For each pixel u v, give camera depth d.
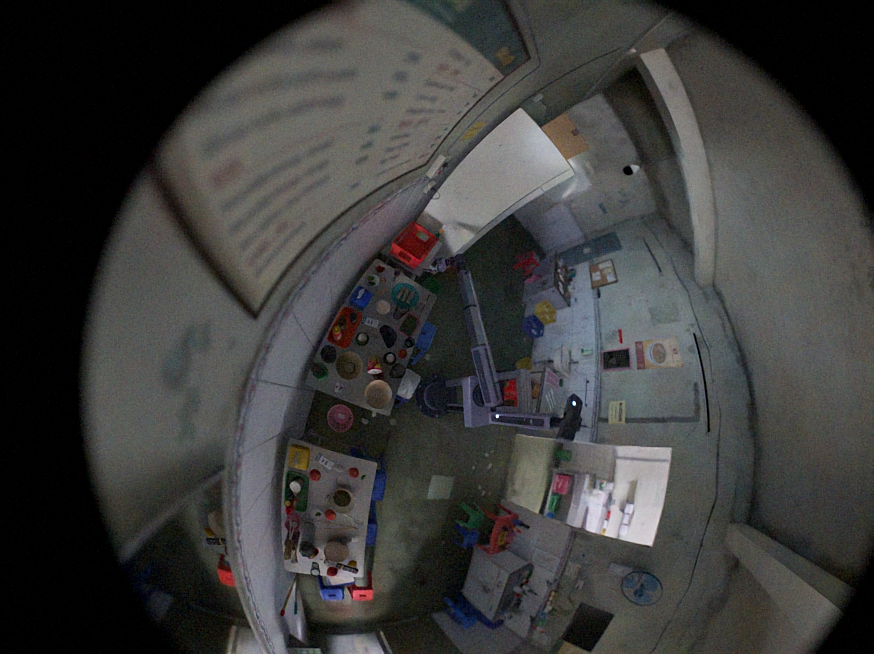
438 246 1.380
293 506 0.500
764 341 0.493
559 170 0.689
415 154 0.320
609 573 1.173
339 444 1.263
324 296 0.576
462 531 1.901
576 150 0.551
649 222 2.117
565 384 2.620
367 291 0.907
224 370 0.127
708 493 0.869
